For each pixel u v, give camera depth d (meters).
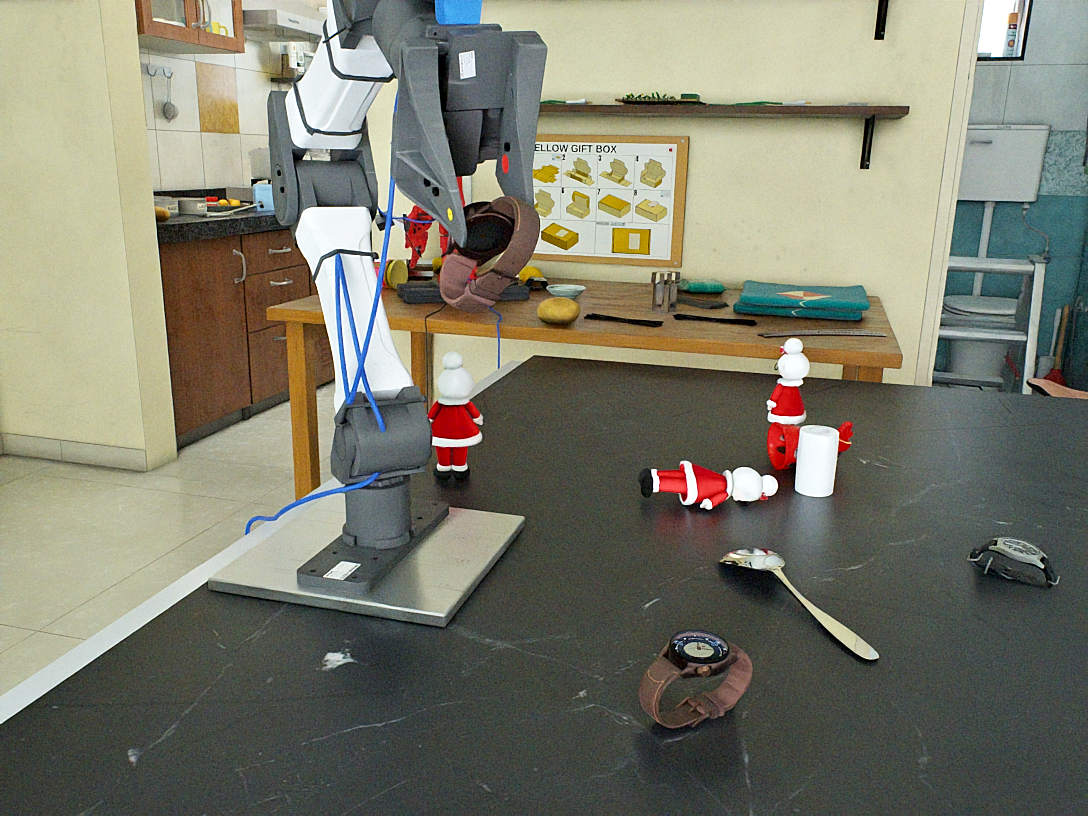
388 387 0.833
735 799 0.567
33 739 0.612
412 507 0.956
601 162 2.464
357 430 0.802
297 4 4.208
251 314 3.706
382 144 2.636
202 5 3.621
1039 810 0.566
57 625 2.147
